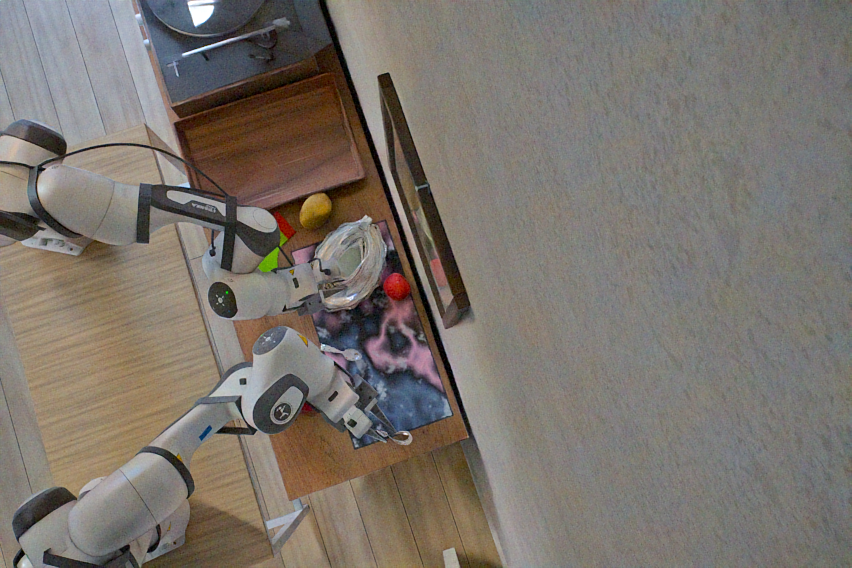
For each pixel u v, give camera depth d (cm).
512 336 66.3
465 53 46.2
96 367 194.7
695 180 21.5
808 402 19.4
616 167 27.3
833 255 16.2
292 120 185.2
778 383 20.6
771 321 19.9
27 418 261.3
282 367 133.4
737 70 17.5
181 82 176.6
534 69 33.2
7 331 264.6
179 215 138.1
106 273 197.5
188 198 139.6
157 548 183.1
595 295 35.7
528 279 50.5
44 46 276.2
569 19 27.0
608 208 29.7
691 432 28.9
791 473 21.7
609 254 31.5
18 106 273.6
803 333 18.5
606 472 46.5
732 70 17.7
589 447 49.1
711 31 18.0
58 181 129.8
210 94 176.8
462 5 42.7
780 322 19.4
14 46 276.2
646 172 24.7
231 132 184.8
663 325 28.0
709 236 21.8
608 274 32.6
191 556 189.6
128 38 276.7
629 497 42.7
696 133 20.5
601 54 25.2
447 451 260.6
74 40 276.5
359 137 185.4
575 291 39.1
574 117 30.0
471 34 42.9
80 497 153.6
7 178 132.3
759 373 21.5
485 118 46.8
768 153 17.4
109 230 135.0
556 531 82.4
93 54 275.9
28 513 122.7
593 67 26.3
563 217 36.6
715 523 29.6
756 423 22.9
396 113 93.3
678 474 32.2
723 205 20.3
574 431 52.4
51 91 274.3
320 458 176.8
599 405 42.4
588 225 33.0
